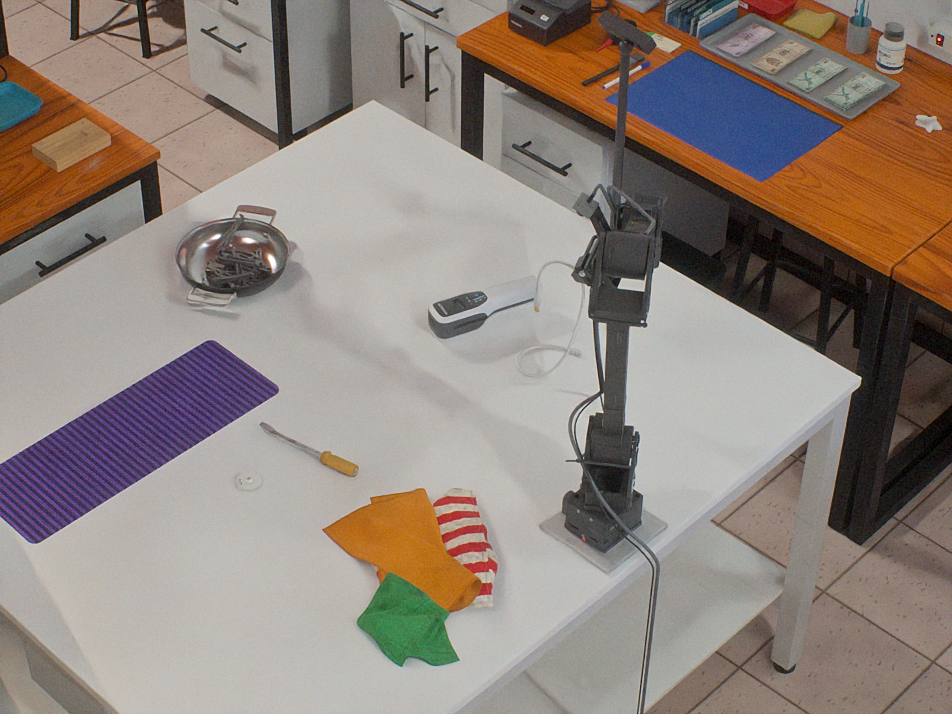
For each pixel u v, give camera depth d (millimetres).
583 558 3213
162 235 3870
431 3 4999
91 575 3168
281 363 3578
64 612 3105
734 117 4261
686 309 3708
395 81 5265
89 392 3511
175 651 3047
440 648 3058
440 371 3566
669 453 3406
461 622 3103
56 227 3926
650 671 3765
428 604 3116
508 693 3721
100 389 3518
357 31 5280
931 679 4050
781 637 4006
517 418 3471
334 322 3669
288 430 3441
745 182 4078
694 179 4180
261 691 2988
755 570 3971
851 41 4462
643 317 2876
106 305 3701
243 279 3708
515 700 3708
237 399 3496
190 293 3657
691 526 3332
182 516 3276
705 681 4050
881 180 4092
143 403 3485
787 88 4340
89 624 3086
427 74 5081
